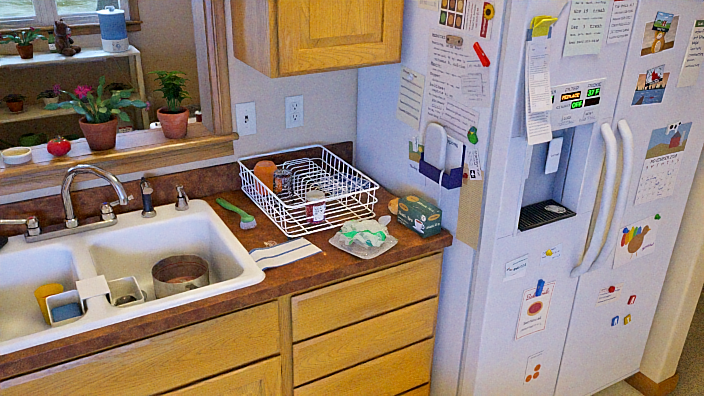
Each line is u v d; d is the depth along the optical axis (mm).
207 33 1907
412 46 1904
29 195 1840
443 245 1885
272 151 2191
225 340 1630
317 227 1919
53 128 4818
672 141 1993
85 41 4688
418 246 1833
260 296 1613
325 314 1772
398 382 2059
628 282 2208
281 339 1754
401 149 2077
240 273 1729
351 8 1761
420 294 1941
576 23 1567
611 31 1644
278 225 1874
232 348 1652
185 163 2045
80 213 1917
